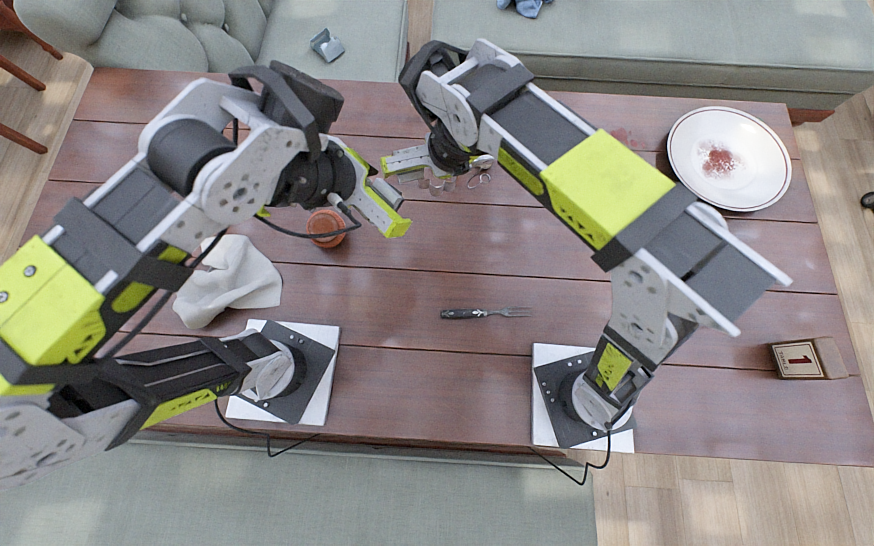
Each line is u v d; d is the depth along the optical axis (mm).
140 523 877
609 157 278
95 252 228
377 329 689
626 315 300
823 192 1635
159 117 249
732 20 1387
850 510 1265
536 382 648
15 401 220
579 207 263
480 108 300
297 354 612
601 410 499
